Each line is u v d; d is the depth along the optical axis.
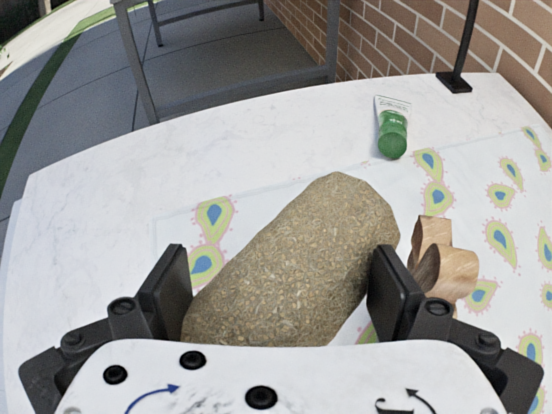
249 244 0.149
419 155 0.408
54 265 0.321
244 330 0.113
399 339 0.100
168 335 0.101
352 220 0.137
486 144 0.424
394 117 0.391
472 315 0.276
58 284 0.306
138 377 0.053
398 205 0.361
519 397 0.055
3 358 0.234
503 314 0.271
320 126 0.444
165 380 0.054
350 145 0.420
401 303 0.098
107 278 0.314
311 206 0.144
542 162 0.405
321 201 0.144
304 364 0.062
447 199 0.364
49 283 0.306
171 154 0.422
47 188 0.400
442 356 0.061
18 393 0.212
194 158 0.415
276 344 0.113
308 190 0.158
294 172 0.394
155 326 0.095
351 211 0.138
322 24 1.601
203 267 0.322
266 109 0.470
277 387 0.054
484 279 0.298
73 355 0.071
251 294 0.120
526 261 0.305
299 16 1.912
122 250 0.335
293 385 0.055
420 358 0.061
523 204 0.355
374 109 0.467
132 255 0.332
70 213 0.369
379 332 0.117
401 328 0.099
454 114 0.467
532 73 0.490
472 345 0.078
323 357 0.064
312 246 0.129
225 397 0.051
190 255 0.331
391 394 0.051
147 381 0.053
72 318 0.283
